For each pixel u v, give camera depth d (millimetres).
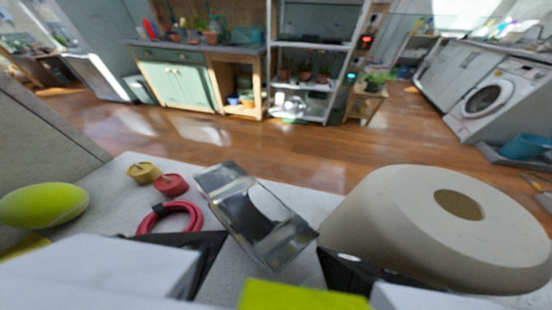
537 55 1314
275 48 1705
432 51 2876
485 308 56
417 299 55
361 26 1179
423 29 2988
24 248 188
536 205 1191
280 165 1419
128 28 1883
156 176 267
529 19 2043
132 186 261
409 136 1840
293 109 1887
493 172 1441
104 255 51
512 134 1574
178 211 231
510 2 2372
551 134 1493
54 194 188
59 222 194
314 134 1807
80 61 1821
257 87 1610
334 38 1483
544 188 1269
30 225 177
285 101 1900
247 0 1479
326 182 1290
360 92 1696
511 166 1500
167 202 224
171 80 1782
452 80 2167
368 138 1782
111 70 1851
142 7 1766
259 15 1554
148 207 234
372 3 1151
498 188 1303
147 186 262
